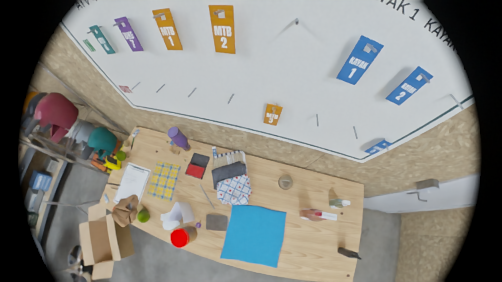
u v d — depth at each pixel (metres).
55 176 1.333
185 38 0.249
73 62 0.355
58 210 1.357
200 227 0.684
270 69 0.286
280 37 0.214
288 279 1.293
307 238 0.674
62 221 1.306
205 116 0.545
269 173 0.801
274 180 0.787
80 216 1.384
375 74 0.210
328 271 0.604
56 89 0.629
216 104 0.456
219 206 0.728
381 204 1.224
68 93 0.657
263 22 0.196
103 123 1.156
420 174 0.478
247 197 0.728
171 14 0.184
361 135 0.387
